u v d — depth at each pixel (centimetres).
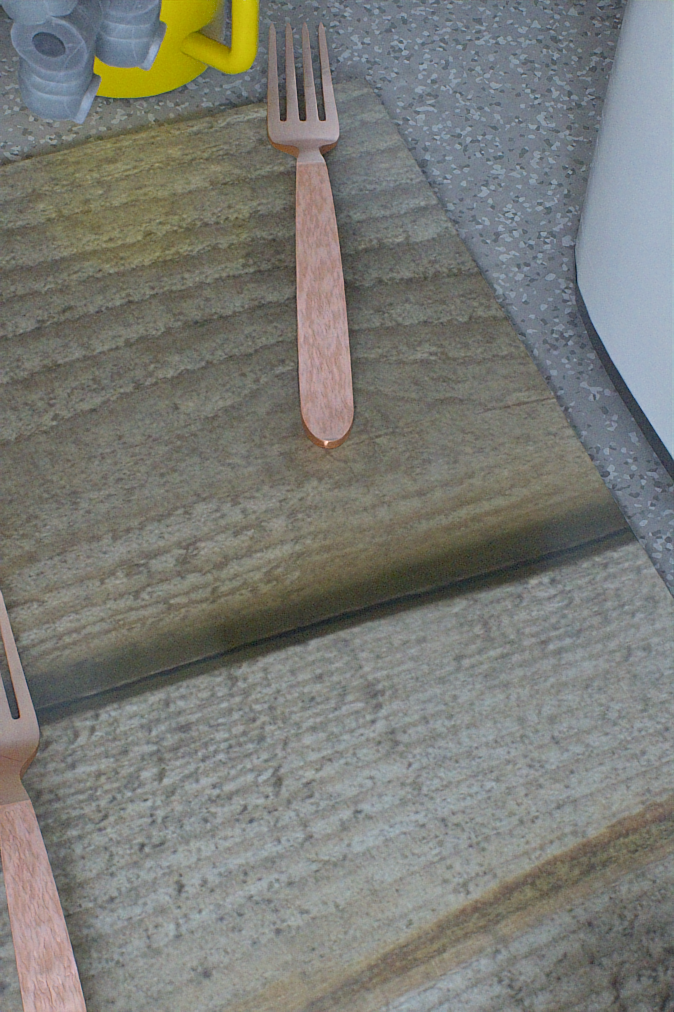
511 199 94.5
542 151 96.2
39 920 72.6
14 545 83.2
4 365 88.0
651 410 85.6
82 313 89.6
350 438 86.7
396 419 87.3
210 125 95.8
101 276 90.8
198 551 83.5
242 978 74.0
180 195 93.4
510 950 75.0
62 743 78.7
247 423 86.9
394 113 97.1
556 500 85.5
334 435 86.1
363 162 94.9
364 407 87.6
